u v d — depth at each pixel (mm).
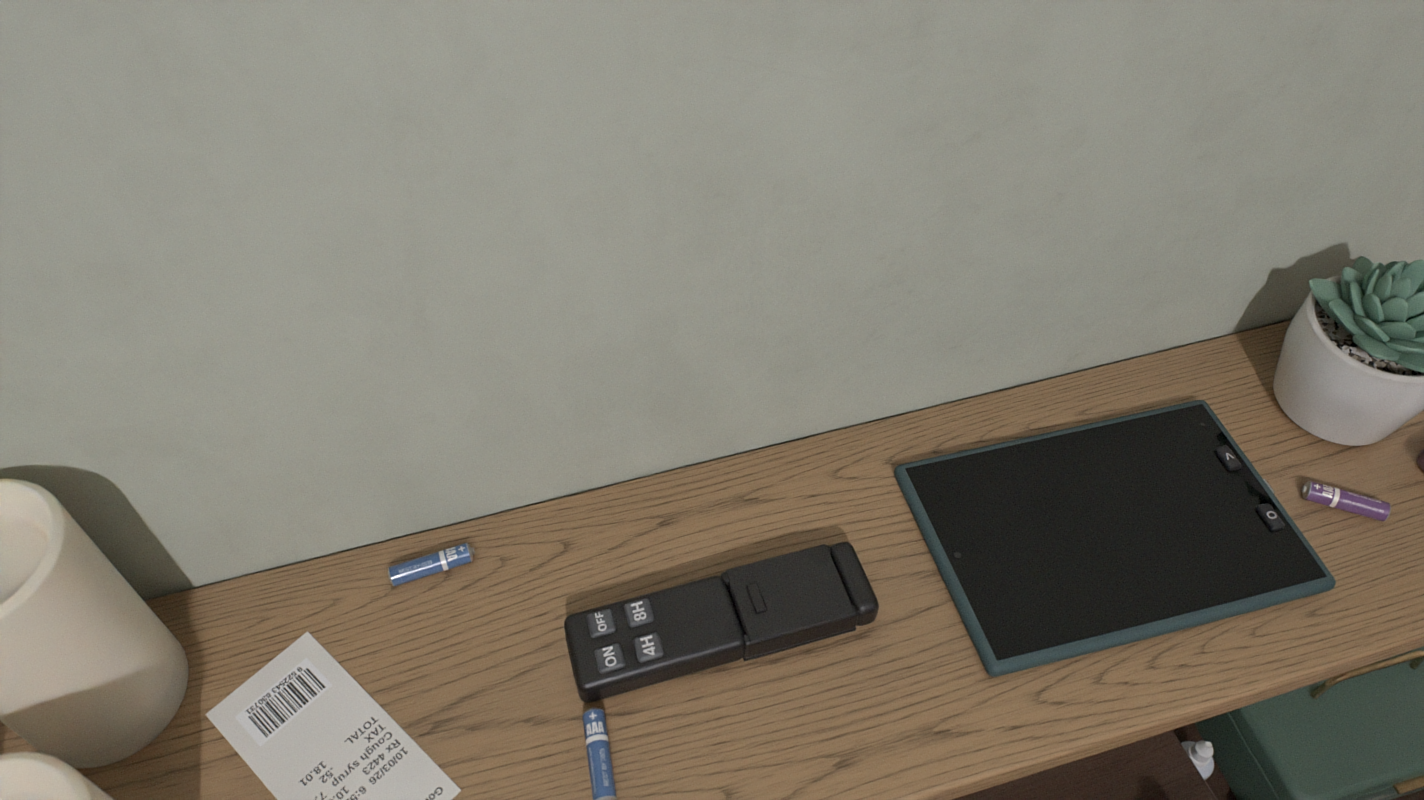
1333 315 555
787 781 471
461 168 398
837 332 537
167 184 368
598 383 513
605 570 541
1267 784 843
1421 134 554
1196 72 472
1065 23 429
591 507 567
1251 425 598
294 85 354
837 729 486
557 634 518
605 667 483
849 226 481
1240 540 538
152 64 335
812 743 482
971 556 534
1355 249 619
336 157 379
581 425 534
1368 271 551
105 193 364
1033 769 485
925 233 500
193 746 485
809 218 470
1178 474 565
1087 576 526
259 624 525
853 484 575
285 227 395
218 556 529
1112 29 439
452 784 471
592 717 480
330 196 391
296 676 506
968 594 520
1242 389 616
